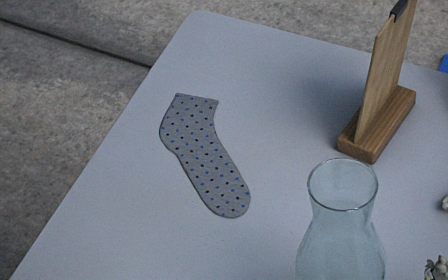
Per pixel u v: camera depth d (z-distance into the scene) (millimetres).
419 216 1485
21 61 2717
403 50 1534
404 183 1520
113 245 1483
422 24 2722
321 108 1611
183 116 1613
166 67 1678
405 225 1477
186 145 1579
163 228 1495
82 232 1498
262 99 1628
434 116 1591
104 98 2627
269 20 2759
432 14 2741
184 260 1462
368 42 2694
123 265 1462
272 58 1678
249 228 1488
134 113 1625
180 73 1669
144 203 1523
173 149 1576
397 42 1483
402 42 1508
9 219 2423
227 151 1571
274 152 1566
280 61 1673
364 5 2773
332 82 1642
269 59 1677
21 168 2510
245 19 2765
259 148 1572
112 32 2762
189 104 1627
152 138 1594
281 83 1646
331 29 2728
